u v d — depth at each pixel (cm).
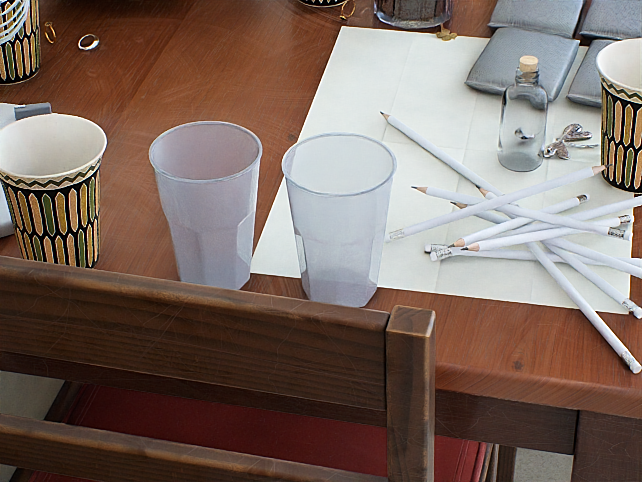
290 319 93.1
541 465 208.6
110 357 99.8
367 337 92.6
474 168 131.3
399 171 131.0
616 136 125.3
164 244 122.4
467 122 137.5
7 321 99.8
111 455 107.3
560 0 152.6
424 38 150.6
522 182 129.5
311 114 138.8
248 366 97.1
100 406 149.8
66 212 114.2
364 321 92.1
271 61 147.0
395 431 96.7
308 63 146.6
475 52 148.2
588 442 114.1
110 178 130.4
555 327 113.5
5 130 116.4
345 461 143.3
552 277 118.5
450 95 141.5
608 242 122.3
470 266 119.8
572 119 137.8
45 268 96.5
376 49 148.8
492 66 141.6
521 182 129.5
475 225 124.3
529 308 115.4
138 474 108.1
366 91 142.1
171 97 141.5
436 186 129.0
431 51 148.4
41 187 111.9
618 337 112.6
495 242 114.6
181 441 145.9
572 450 117.8
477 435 119.1
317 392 97.3
